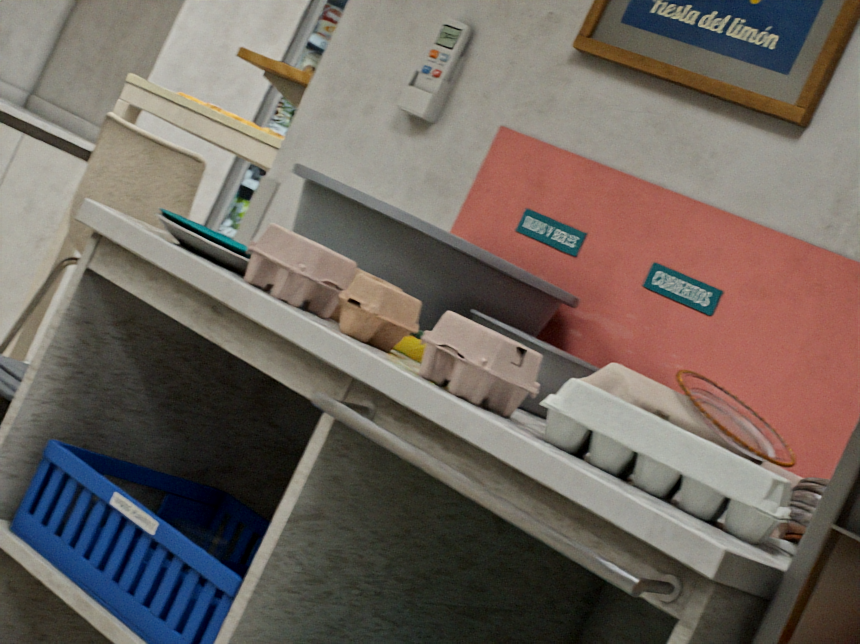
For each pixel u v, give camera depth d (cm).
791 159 234.3
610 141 254.0
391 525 201.1
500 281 230.6
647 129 250.5
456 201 269.0
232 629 190.5
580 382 177.4
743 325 230.9
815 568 156.9
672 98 249.3
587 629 230.1
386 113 283.8
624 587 154.1
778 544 181.6
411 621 208.4
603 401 176.4
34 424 226.5
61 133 636.5
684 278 238.4
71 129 669.8
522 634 222.6
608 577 155.4
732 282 233.8
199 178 375.4
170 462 242.8
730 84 241.2
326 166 288.9
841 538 158.2
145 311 232.2
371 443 194.9
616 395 193.7
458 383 181.8
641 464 175.1
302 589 195.1
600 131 255.6
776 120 237.5
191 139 672.9
